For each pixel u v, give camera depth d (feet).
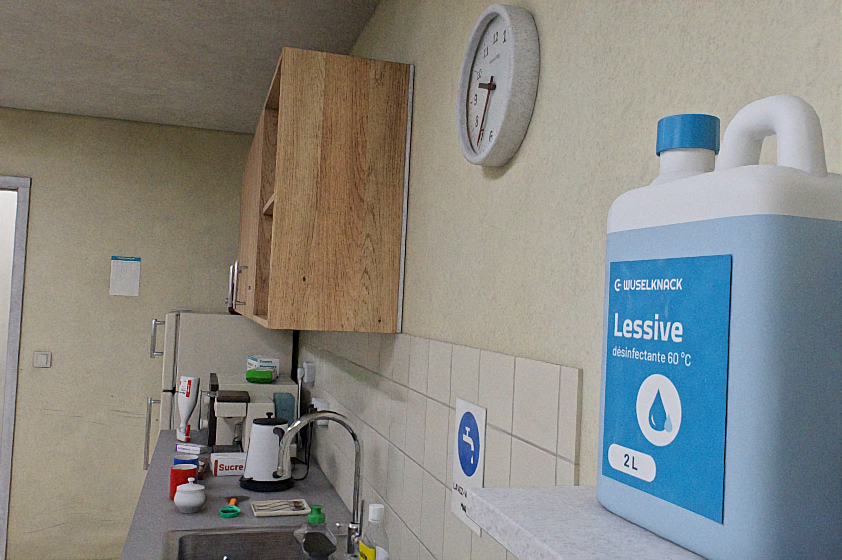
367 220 5.891
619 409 1.719
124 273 13.282
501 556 3.762
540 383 3.444
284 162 5.718
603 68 3.093
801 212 1.378
